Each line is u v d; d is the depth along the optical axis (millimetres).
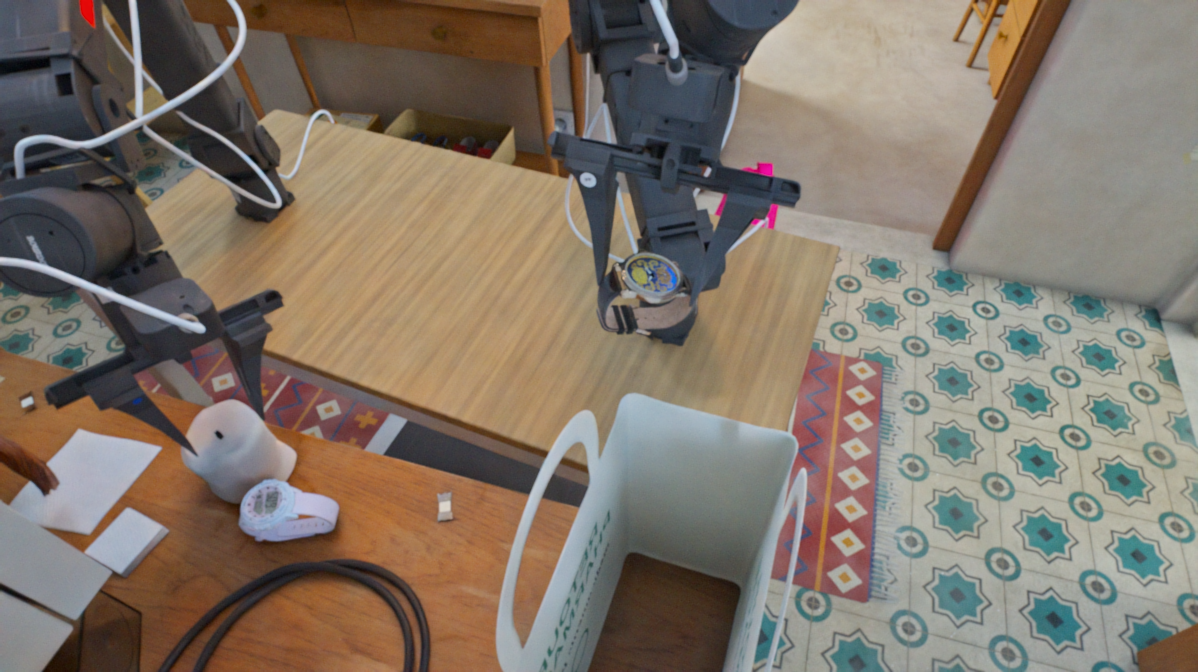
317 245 812
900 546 1497
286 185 889
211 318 434
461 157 924
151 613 565
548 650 374
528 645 325
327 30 1641
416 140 2168
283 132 969
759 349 704
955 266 2043
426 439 1384
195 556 598
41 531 228
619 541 539
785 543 1499
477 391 672
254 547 603
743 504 474
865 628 1385
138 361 478
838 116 2598
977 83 2756
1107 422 1700
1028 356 1839
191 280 448
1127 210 1753
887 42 2980
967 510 1551
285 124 982
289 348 709
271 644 550
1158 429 1685
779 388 672
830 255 794
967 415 1718
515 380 681
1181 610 1399
